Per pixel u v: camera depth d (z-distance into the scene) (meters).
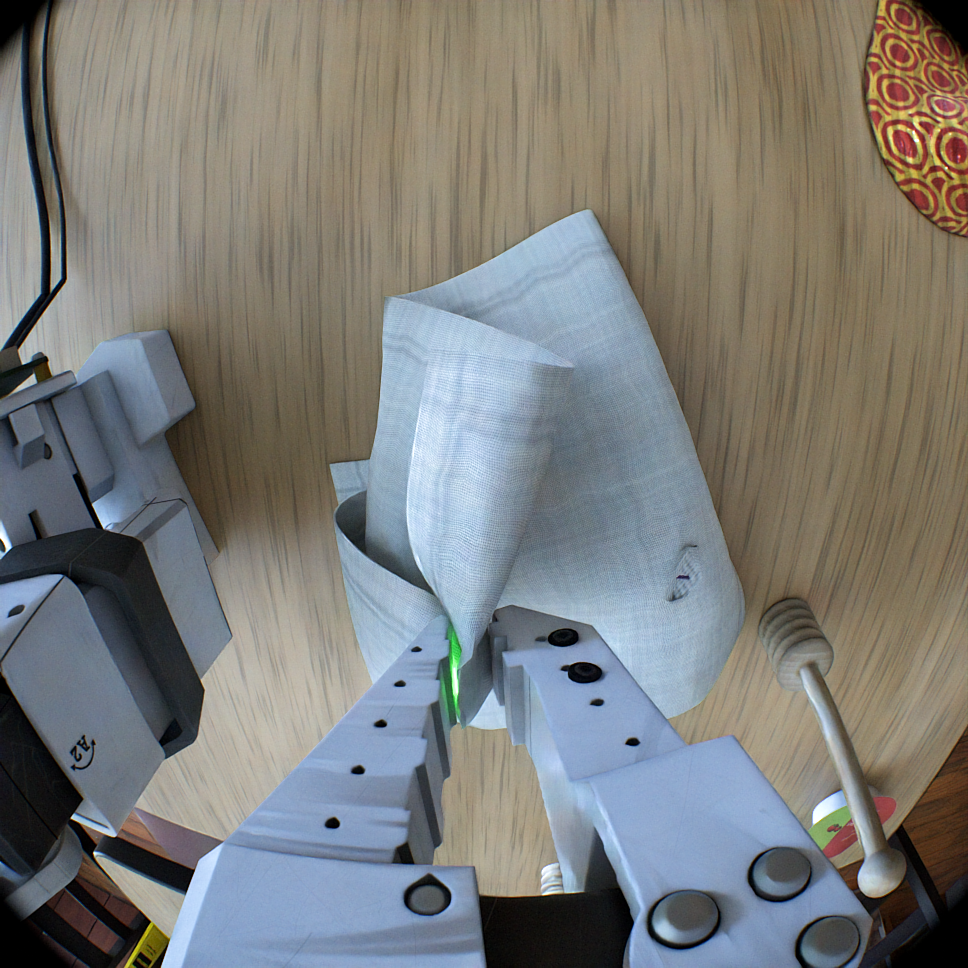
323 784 0.065
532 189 0.139
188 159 0.142
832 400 0.148
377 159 0.140
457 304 0.150
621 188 0.136
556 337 0.142
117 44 0.126
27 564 0.099
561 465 0.137
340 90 0.133
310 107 0.135
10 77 0.128
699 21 0.114
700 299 0.144
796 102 0.118
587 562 0.132
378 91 0.132
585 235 0.134
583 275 0.136
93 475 0.149
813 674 0.145
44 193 0.146
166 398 0.157
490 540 0.090
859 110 0.115
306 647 0.201
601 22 0.118
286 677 0.208
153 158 0.143
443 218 0.144
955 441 0.145
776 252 0.136
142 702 0.113
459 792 0.222
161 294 0.159
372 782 0.066
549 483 0.136
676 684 0.144
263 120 0.137
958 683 0.180
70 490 0.135
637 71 0.123
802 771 0.203
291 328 0.159
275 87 0.133
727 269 0.140
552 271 0.139
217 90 0.134
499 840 0.234
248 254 0.152
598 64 0.123
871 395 0.146
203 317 0.161
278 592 0.193
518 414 0.088
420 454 0.099
